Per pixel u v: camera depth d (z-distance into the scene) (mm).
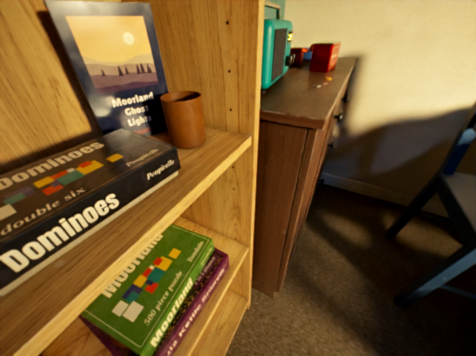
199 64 356
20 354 134
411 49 935
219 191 521
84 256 187
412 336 770
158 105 377
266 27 434
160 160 247
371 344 754
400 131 1123
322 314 836
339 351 740
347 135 1267
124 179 214
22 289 164
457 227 692
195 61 356
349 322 811
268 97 502
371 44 992
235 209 529
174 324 393
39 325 144
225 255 508
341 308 852
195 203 609
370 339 766
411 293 784
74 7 256
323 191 1447
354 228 1181
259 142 486
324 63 727
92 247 194
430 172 1158
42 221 164
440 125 1028
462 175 821
